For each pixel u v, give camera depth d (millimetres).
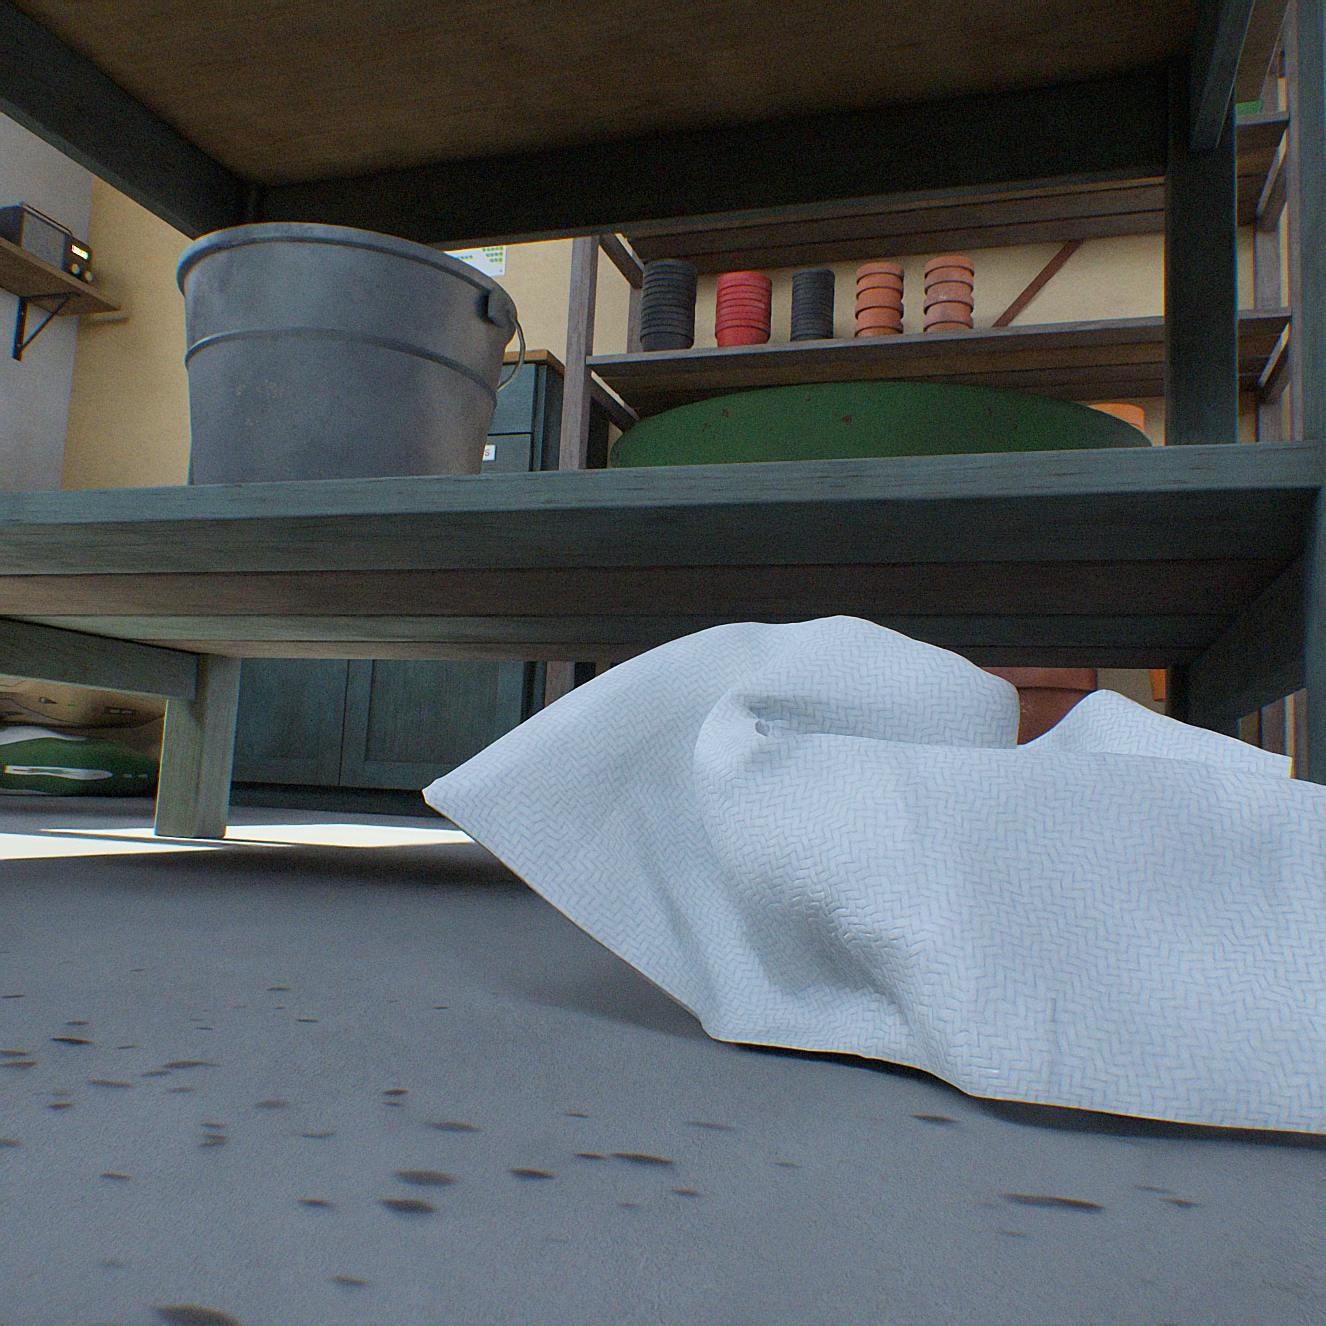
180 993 393
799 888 330
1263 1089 271
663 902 374
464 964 486
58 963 441
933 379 2435
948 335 2224
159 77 1174
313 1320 162
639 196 1234
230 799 2632
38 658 1098
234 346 925
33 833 1244
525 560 681
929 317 2385
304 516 596
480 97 1181
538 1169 230
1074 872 311
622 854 378
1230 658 768
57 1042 316
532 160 1278
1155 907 304
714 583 726
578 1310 169
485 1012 386
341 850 1205
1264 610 650
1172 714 1003
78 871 824
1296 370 2033
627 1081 303
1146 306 2513
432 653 1198
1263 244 2413
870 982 330
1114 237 2551
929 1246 200
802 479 520
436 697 2465
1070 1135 273
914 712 387
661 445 723
